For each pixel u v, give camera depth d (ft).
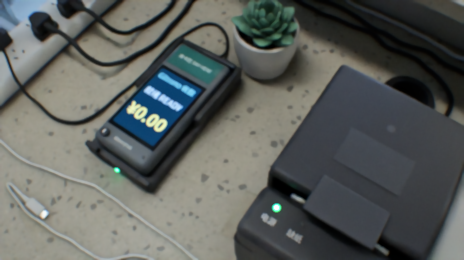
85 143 1.559
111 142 1.500
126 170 1.528
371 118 1.159
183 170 1.585
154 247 1.436
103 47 1.903
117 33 1.824
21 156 1.618
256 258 1.156
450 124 1.148
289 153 1.105
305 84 1.786
